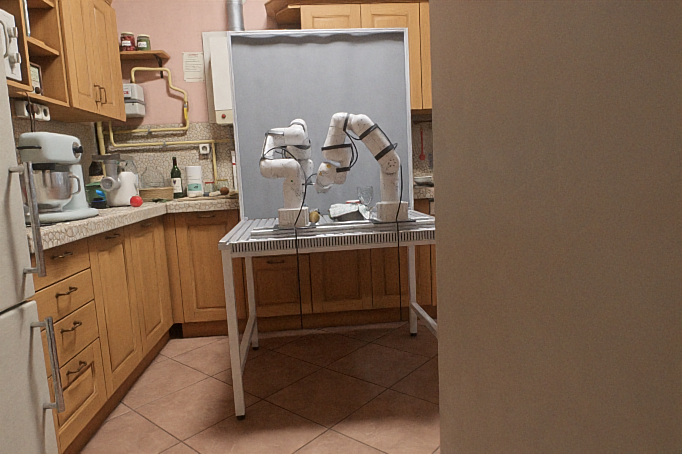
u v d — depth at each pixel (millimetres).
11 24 1769
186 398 2178
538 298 92
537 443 96
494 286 112
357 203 2494
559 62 80
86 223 1782
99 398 1875
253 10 3320
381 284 3027
